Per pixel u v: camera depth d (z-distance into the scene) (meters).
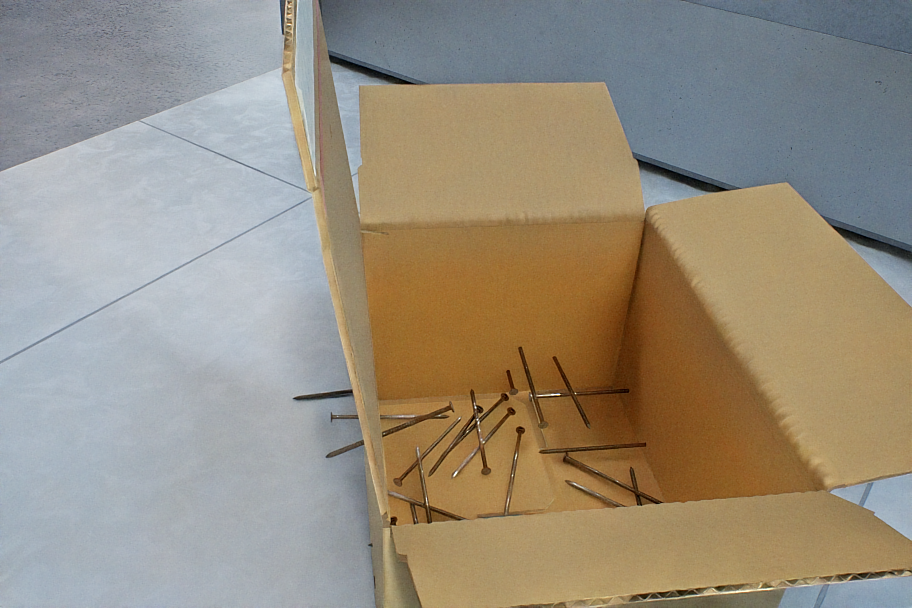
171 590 0.524
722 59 0.898
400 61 1.174
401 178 0.587
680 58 0.925
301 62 0.280
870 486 0.619
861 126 0.842
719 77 0.908
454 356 0.653
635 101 0.981
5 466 0.600
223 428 0.639
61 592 0.520
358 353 0.338
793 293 0.504
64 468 0.601
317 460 0.617
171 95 1.142
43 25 1.344
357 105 1.139
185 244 0.844
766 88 0.883
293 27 0.278
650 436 0.616
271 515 0.575
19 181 0.933
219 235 0.860
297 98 0.251
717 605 0.436
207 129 1.060
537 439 0.640
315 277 0.806
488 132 0.603
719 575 0.291
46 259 0.812
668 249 0.566
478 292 0.621
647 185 0.987
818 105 0.858
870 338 0.465
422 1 1.106
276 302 0.771
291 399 0.668
